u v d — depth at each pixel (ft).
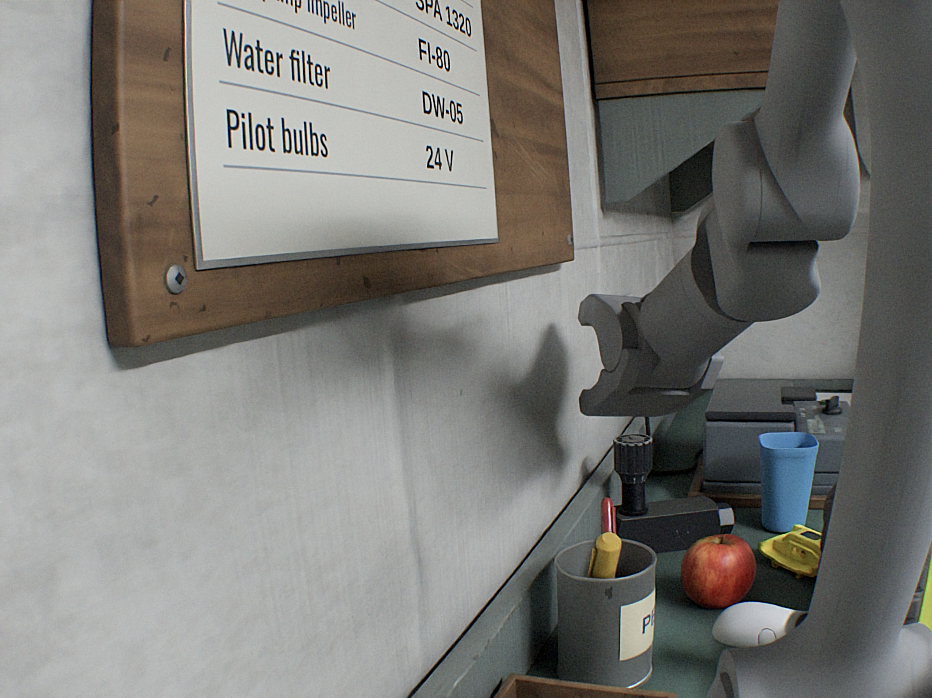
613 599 1.575
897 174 0.617
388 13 1.166
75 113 0.681
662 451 3.525
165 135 0.739
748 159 1.116
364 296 1.124
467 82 1.471
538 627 1.823
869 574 0.779
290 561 1.030
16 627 0.605
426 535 1.432
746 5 2.396
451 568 1.539
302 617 1.052
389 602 1.294
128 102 0.686
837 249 4.331
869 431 0.735
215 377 0.896
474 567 1.654
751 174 1.115
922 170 0.590
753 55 2.426
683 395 1.857
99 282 0.726
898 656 0.859
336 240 1.040
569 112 2.418
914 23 0.527
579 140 2.530
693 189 4.450
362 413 1.218
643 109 2.645
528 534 2.004
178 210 0.763
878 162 0.643
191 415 0.856
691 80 2.539
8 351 0.620
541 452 2.102
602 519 1.791
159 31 0.716
